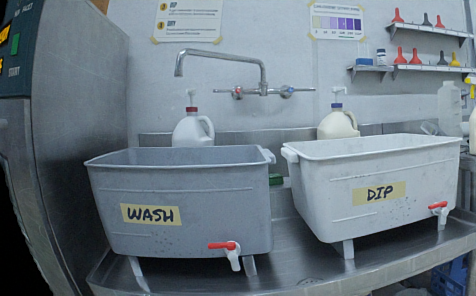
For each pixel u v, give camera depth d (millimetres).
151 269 426
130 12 820
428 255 578
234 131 1011
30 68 191
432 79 1493
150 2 866
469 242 642
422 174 733
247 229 521
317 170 605
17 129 145
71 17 352
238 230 511
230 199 508
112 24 621
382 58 1283
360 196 646
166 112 895
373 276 511
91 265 301
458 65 1482
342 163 628
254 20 1086
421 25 1362
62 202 270
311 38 1197
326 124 1026
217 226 490
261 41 1097
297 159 678
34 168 182
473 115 866
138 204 406
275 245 692
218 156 793
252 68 1075
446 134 1231
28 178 153
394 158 692
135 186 407
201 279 455
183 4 939
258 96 1080
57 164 286
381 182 674
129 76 820
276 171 1076
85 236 330
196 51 705
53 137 284
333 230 613
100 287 229
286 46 1147
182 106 930
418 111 1436
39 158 210
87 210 384
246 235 518
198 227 469
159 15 887
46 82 263
